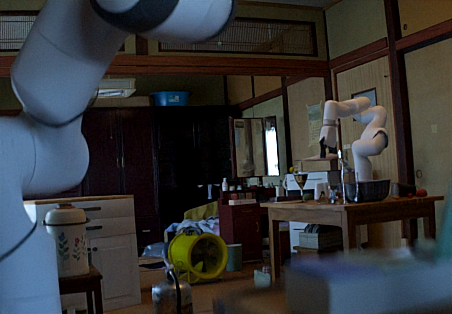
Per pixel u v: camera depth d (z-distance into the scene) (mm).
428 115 3751
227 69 4512
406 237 3955
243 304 333
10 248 655
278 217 2985
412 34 3851
